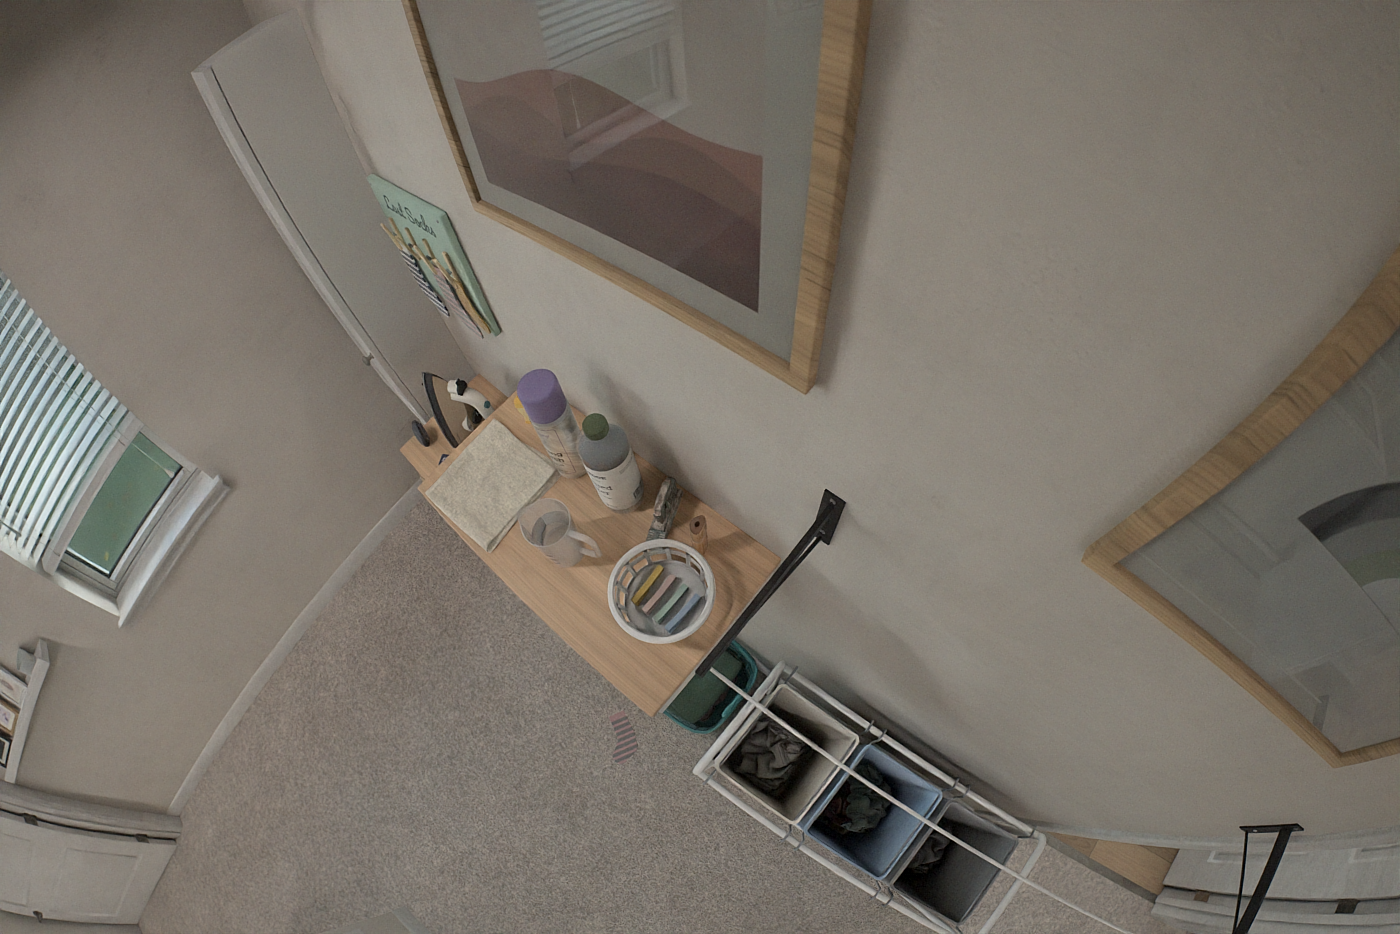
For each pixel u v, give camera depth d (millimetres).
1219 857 1203
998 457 395
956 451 424
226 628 1545
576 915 1504
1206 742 432
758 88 276
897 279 338
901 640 821
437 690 1884
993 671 681
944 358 362
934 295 327
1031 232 248
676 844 1650
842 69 228
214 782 1552
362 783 1675
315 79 631
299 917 1323
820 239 334
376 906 1426
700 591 867
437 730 1809
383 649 1948
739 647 1748
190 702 1435
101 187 540
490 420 1025
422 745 1776
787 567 596
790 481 665
